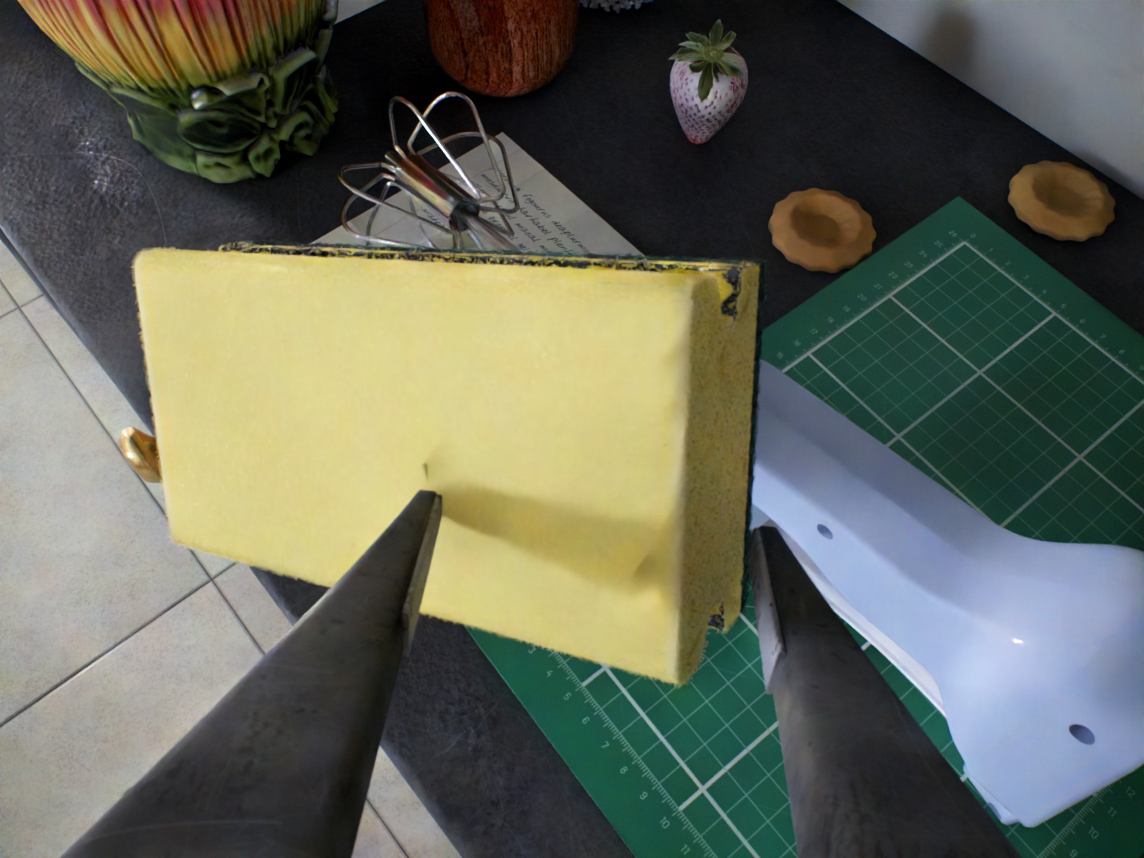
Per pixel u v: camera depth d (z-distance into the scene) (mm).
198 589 1206
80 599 1196
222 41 342
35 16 339
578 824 287
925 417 359
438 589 200
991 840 130
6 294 1437
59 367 1372
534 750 297
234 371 215
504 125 439
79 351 1387
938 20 450
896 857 126
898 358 372
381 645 151
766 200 418
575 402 170
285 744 132
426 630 316
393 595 161
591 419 169
